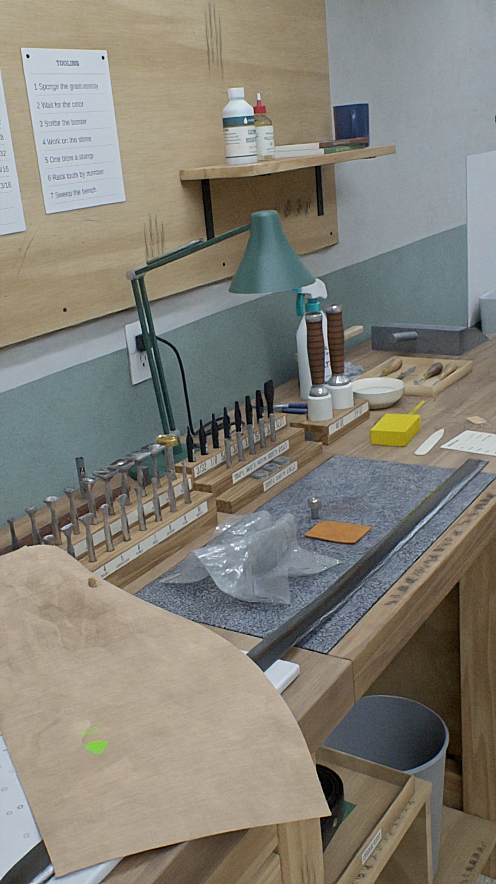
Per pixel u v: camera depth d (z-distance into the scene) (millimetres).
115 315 1703
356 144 2044
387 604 1166
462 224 3125
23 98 1444
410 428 1740
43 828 809
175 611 1197
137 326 1751
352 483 1569
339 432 1796
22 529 1502
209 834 814
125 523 1287
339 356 1828
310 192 2215
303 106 2148
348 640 1094
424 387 2008
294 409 1976
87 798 842
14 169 1441
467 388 2050
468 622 1722
